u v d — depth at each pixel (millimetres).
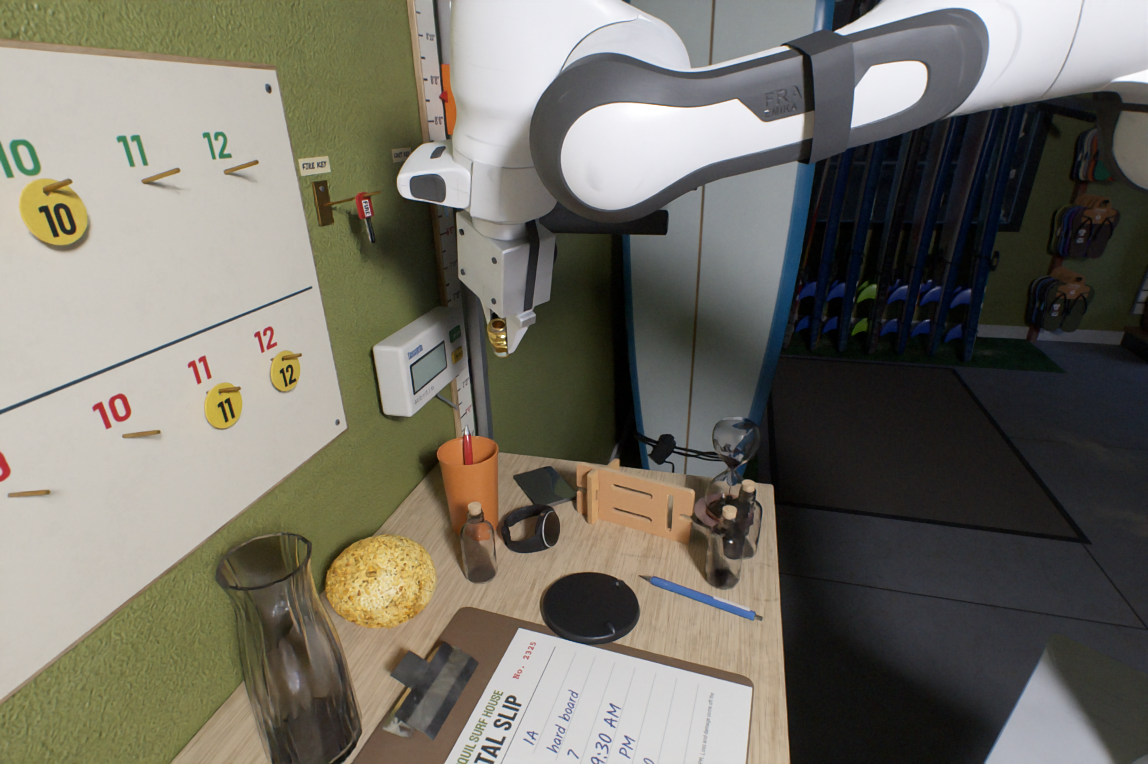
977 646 1741
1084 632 1776
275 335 591
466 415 1056
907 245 3954
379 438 816
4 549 381
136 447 461
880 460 2663
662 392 2020
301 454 644
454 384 1004
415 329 791
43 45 375
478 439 811
